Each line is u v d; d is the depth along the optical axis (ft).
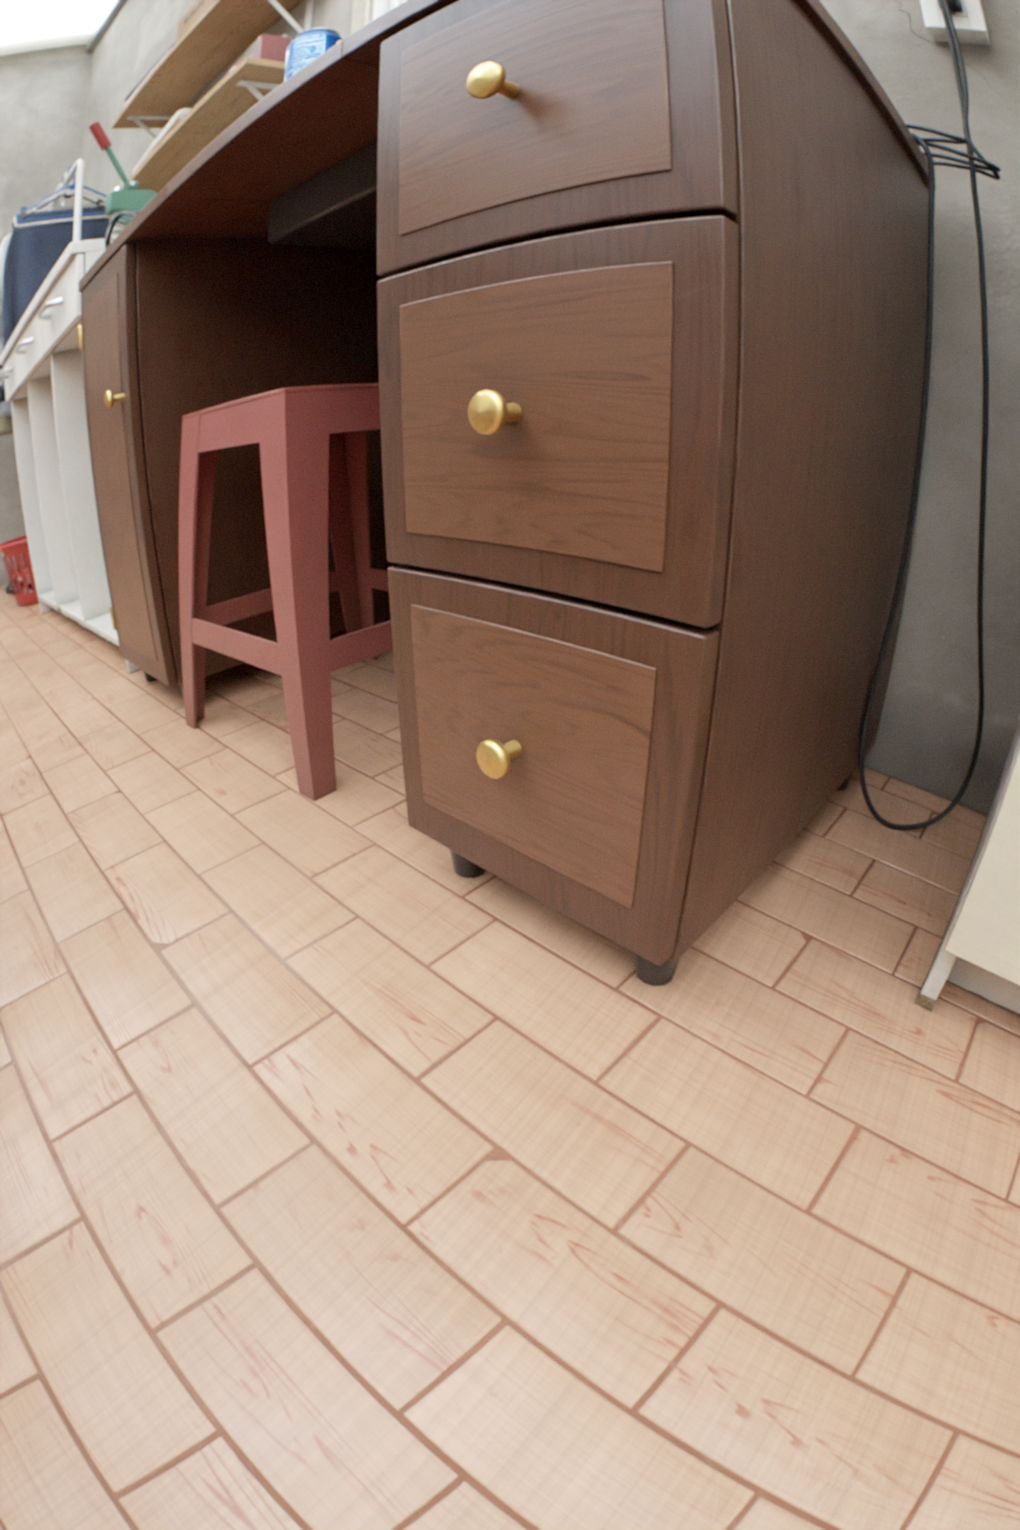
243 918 1.963
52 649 4.629
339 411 2.109
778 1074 1.477
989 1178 1.149
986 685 2.253
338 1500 0.701
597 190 0.839
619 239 0.870
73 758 2.913
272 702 3.374
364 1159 1.310
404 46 0.836
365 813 2.459
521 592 1.377
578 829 1.531
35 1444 0.650
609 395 1.034
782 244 0.870
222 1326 0.958
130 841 2.305
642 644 1.225
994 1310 0.889
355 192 1.667
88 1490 0.608
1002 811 1.245
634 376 0.986
